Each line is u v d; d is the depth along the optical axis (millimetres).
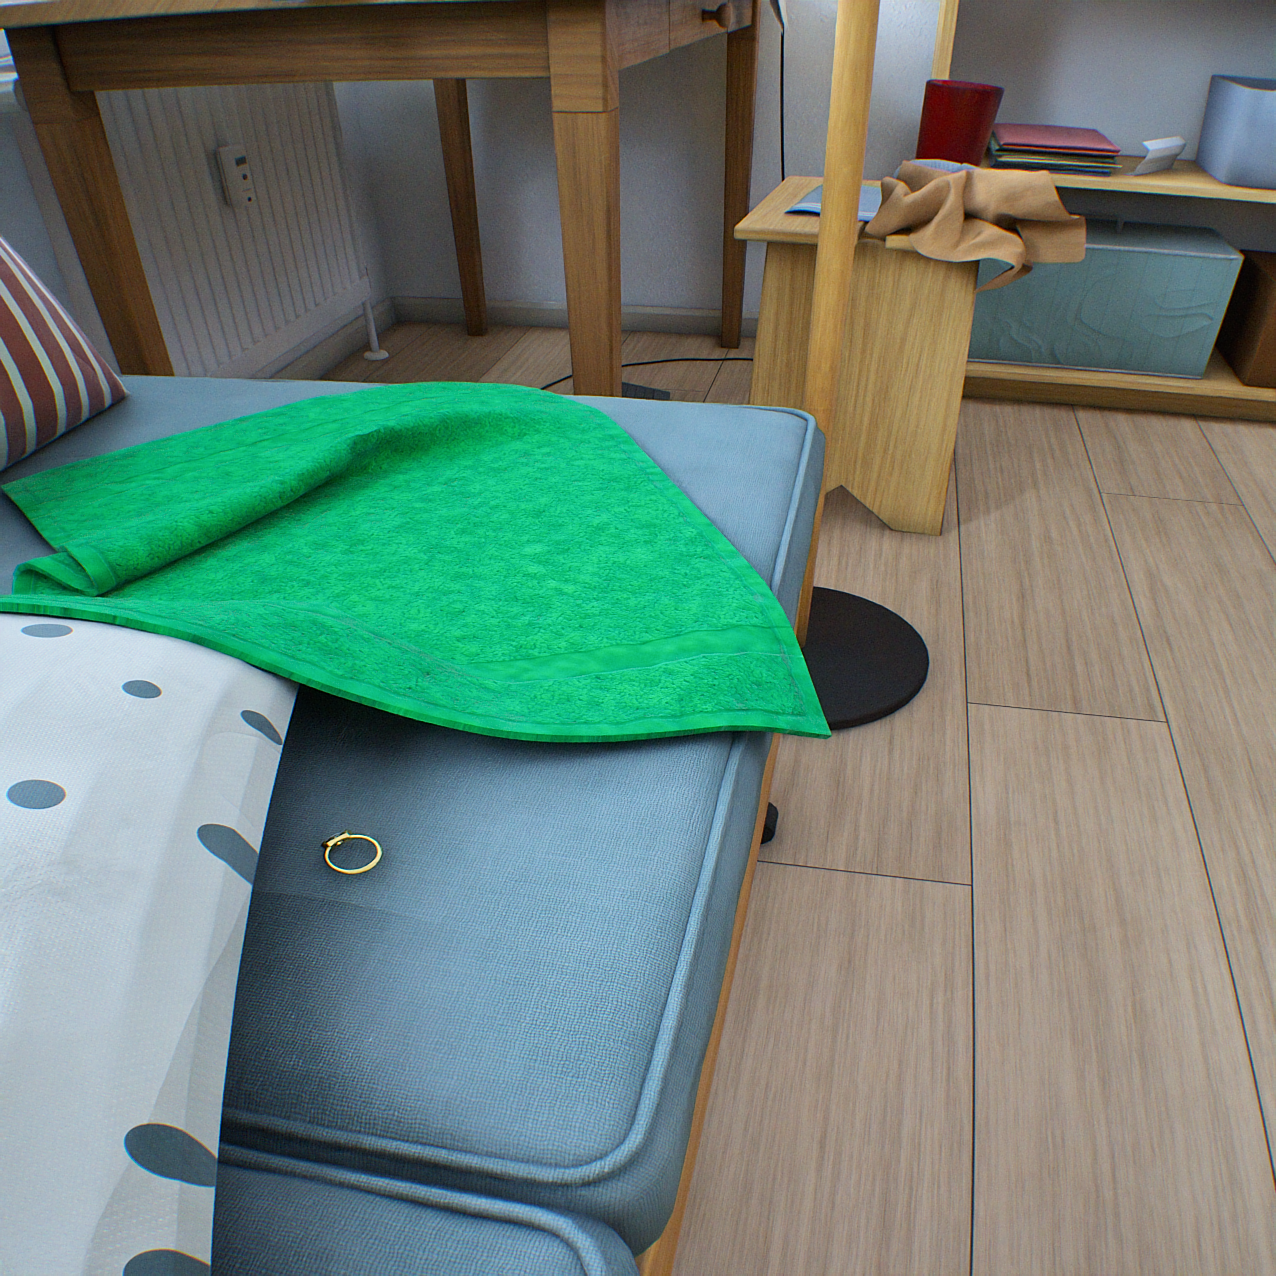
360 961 343
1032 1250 613
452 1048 318
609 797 410
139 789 304
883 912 847
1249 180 1422
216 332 1394
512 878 374
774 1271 607
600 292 936
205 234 1326
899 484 1325
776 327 1215
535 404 726
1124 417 1701
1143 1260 603
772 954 813
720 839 402
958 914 843
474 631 490
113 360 1201
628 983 340
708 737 443
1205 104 1569
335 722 446
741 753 443
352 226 1715
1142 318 1611
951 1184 652
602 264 916
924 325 1170
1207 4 1462
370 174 1930
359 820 397
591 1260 269
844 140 748
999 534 1368
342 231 1685
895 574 1285
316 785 413
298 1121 304
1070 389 1726
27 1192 200
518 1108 303
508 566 539
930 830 923
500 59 808
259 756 357
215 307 1379
